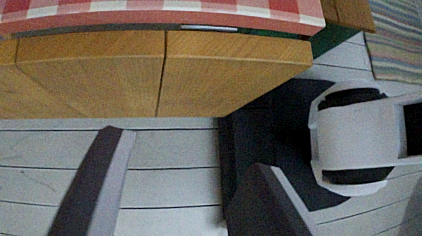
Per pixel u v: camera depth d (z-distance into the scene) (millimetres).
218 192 984
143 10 239
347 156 406
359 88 418
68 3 221
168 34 277
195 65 304
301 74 1119
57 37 250
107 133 60
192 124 995
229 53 288
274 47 301
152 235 914
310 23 275
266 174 69
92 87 365
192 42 281
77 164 889
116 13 238
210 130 1006
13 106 439
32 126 864
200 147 991
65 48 251
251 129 836
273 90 892
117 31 265
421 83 1313
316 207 876
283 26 283
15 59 239
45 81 313
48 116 579
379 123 370
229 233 72
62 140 887
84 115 603
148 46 270
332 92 452
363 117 390
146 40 271
